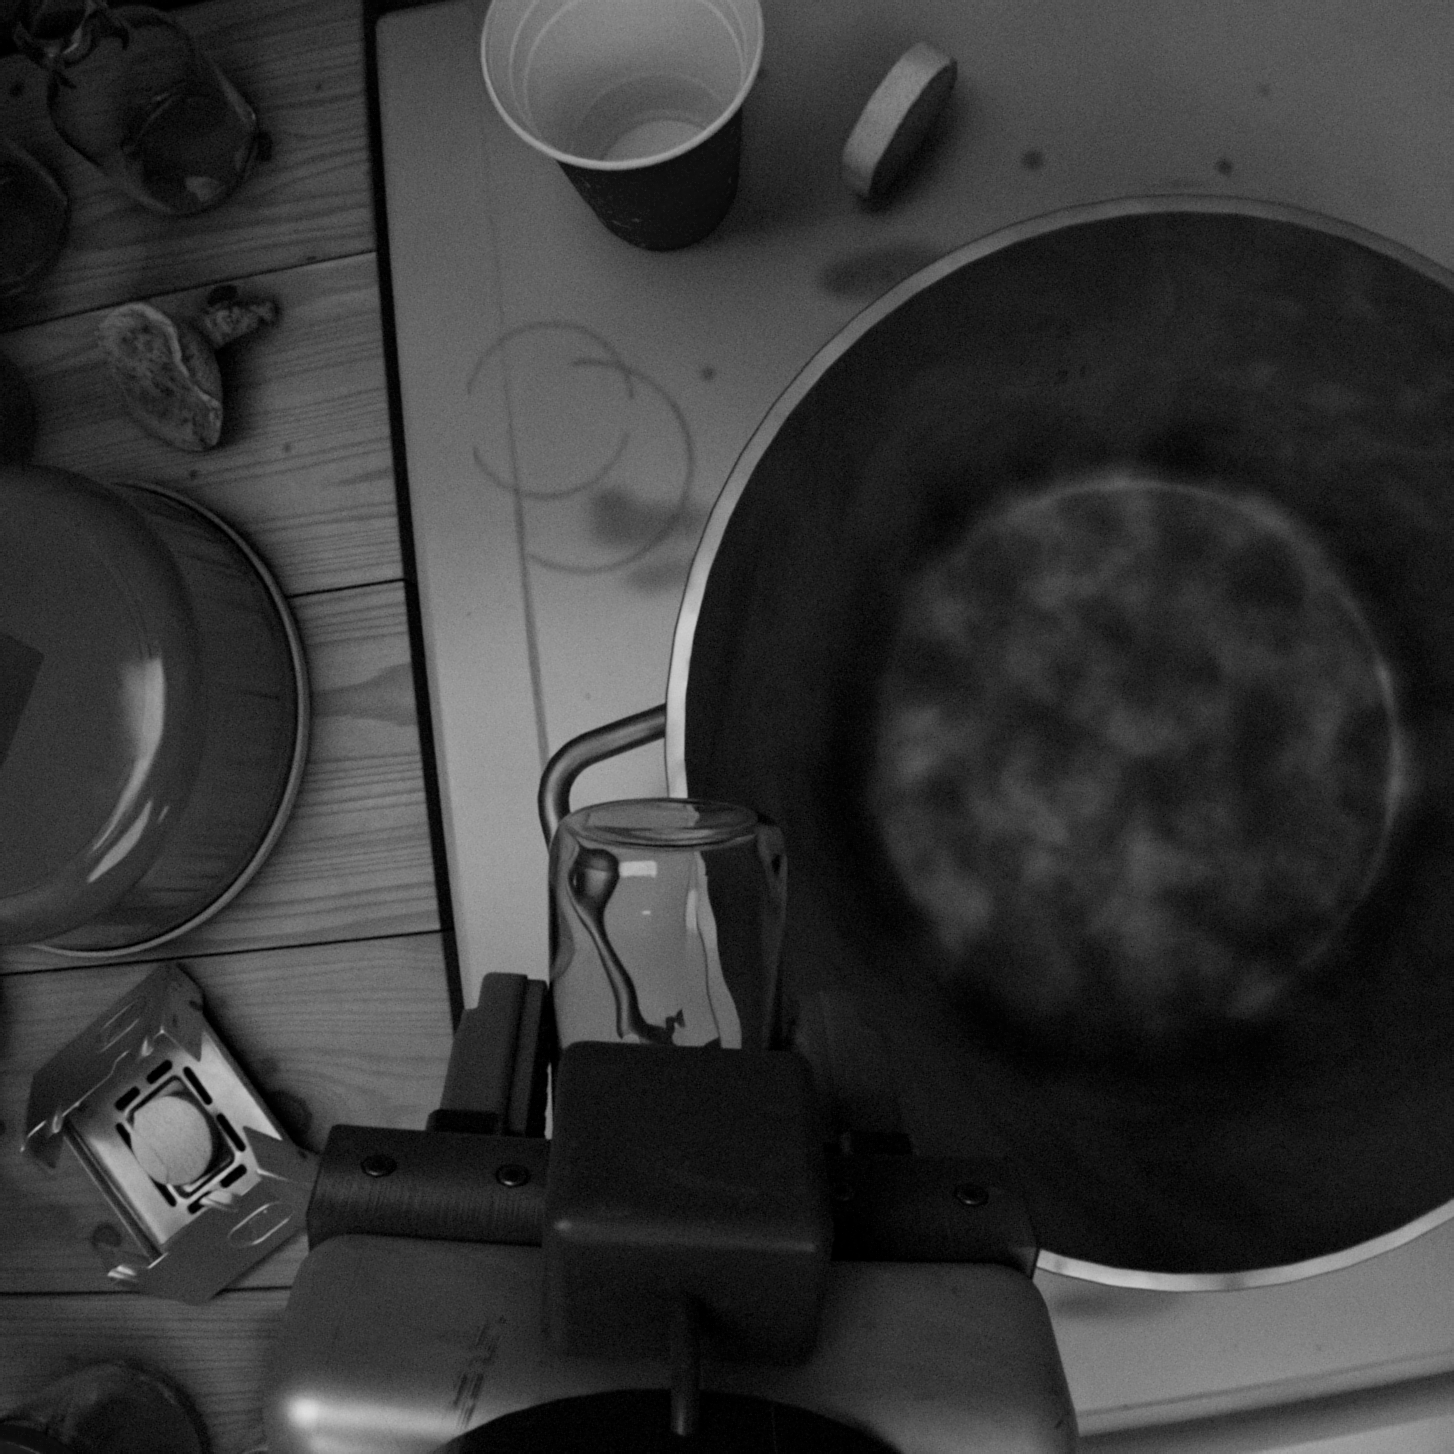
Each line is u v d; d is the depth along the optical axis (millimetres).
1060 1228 389
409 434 530
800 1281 168
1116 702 501
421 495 528
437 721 524
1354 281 394
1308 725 495
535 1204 198
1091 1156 429
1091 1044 493
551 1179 172
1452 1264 486
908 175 518
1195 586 500
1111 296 419
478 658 523
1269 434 468
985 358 431
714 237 523
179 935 580
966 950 502
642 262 524
